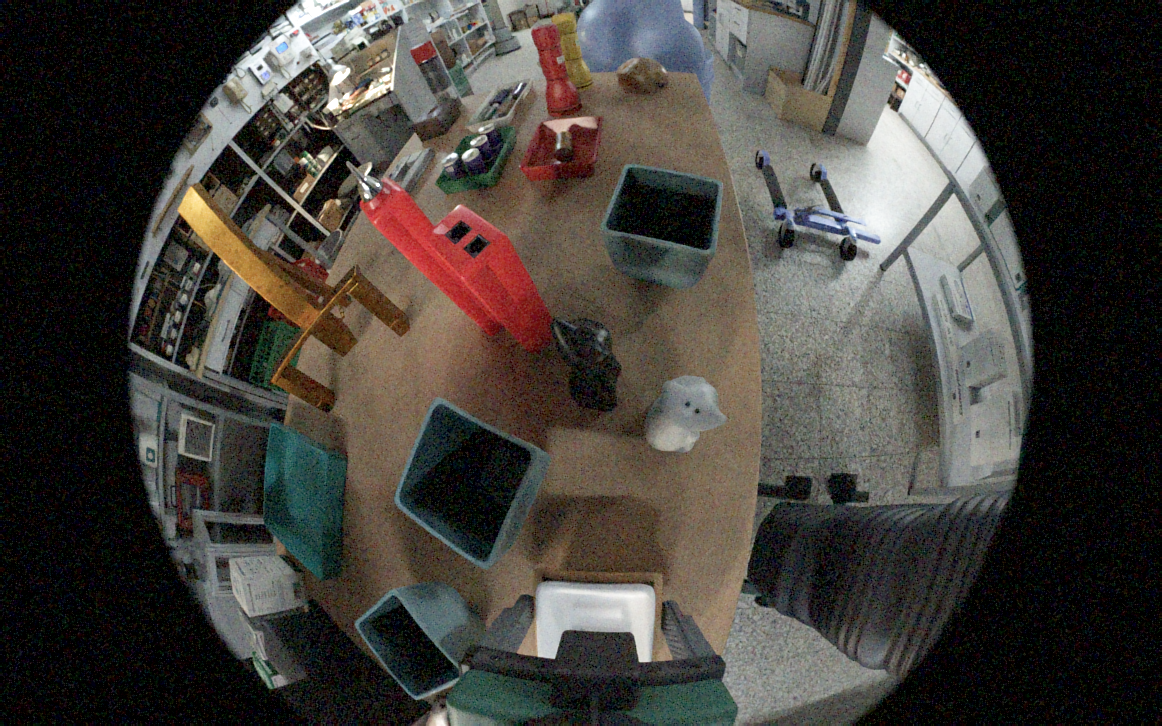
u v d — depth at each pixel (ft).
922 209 3.693
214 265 2.816
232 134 1.860
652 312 0.937
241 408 3.742
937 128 3.088
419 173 1.431
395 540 0.839
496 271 0.517
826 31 2.383
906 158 4.236
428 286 1.138
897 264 3.517
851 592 0.882
